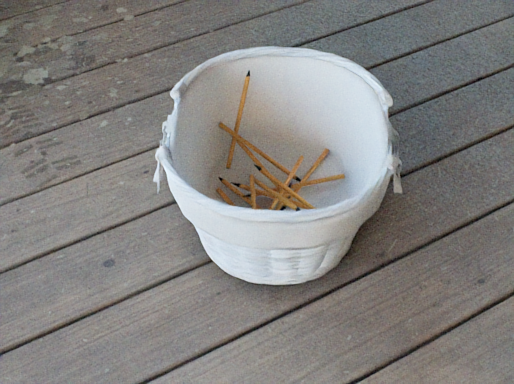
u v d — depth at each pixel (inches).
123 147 54.28
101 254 46.96
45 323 43.20
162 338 42.46
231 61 50.40
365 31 65.17
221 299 44.43
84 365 41.20
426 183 51.44
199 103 48.70
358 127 48.84
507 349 41.78
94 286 45.14
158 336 42.56
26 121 56.37
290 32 65.06
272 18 66.72
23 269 46.11
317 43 63.84
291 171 49.55
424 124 55.99
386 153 43.58
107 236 48.05
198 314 43.65
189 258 46.70
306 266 43.40
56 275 45.76
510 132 55.32
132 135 55.24
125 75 60.63
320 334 42.60
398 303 44.14
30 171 52.50
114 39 64.44
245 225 39.57
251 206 48.68
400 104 57.74
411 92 58.83
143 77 60.41
